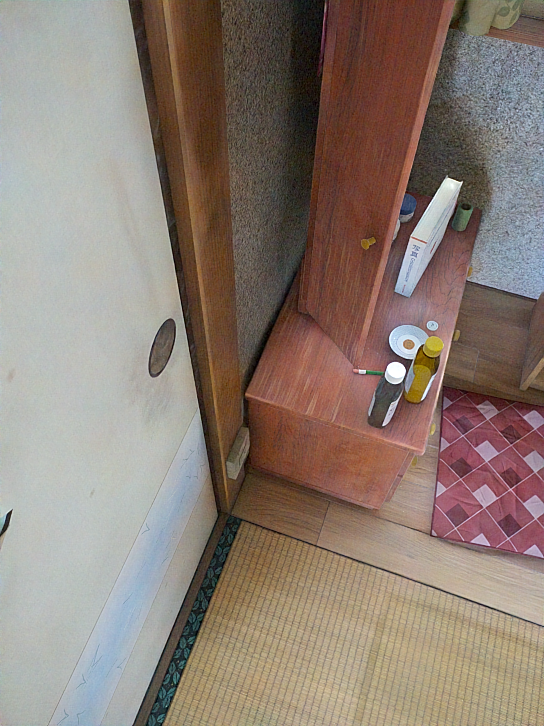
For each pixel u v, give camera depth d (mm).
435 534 1406
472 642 1307
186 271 716
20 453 485
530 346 1659
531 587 1368
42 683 676
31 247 418
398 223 1336
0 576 513
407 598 1350
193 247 675
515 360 1686
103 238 511
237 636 1302
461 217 1348
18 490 499
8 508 493
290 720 1224
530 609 1344
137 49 473
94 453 626
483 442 1511
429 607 1342
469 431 1527
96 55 424
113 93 460
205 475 1161
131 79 478
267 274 1120
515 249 1675
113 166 492
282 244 1168
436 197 1209
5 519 499
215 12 539
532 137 1400
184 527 1121
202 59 542
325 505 1456
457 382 1642
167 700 1237
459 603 1347
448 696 1252
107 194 496
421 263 1204
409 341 1215
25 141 380
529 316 1763
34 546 558
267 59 755
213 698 1241
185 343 805
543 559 1383
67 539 625
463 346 1704
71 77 405
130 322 615
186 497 1066
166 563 1069
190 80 531
